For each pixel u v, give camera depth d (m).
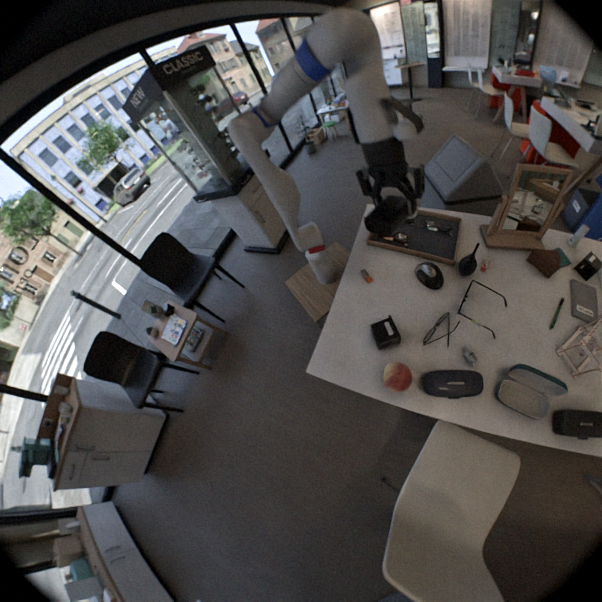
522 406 0.342
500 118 1.819
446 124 2.239
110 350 1.323
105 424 1.033
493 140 1.750
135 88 0.705
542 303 0.419
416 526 0.434
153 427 1.399
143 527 1.093
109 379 1.287
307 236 0.708
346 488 0.931
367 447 1.014
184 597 0.686
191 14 0.981
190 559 0.876
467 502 0.439
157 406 1.362
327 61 0.193
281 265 1.956
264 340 1.629
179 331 1.436
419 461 0.582
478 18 1.434
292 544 0.827
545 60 1.220
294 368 1.426
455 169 0.796
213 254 2.361
